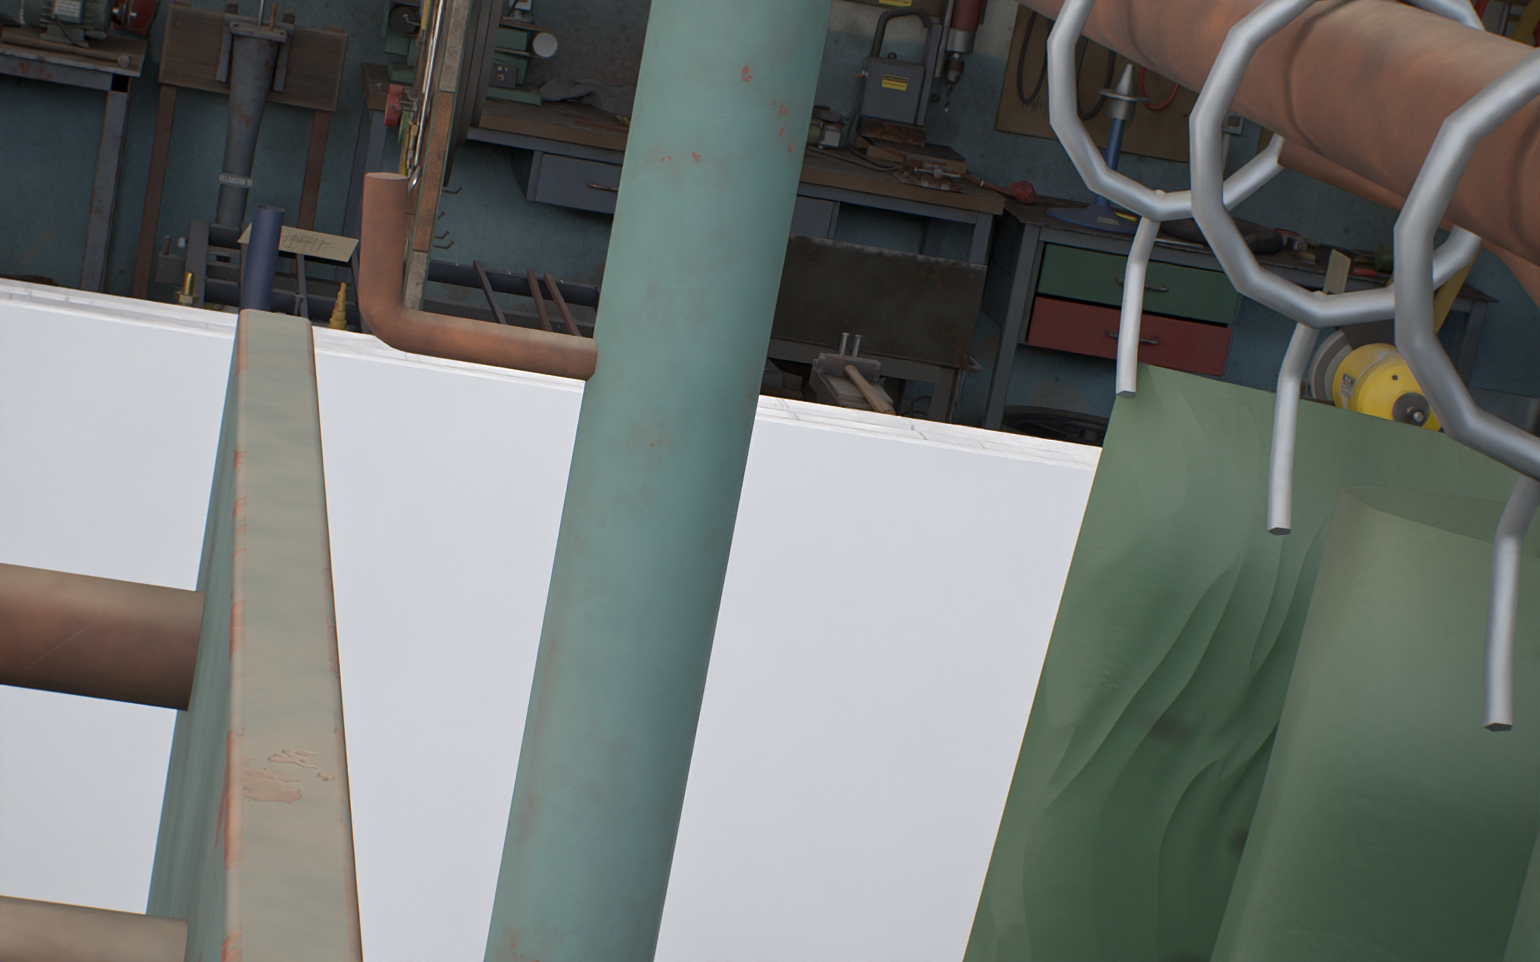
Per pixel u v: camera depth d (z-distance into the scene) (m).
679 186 0.968
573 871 1.008
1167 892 0.560
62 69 8.622
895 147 9.321
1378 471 0.543
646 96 0.975
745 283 0.977
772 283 0.986
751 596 1.363
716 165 0.966
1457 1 0.449
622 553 0.989
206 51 8.965
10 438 1.307
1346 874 0.465
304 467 0.320
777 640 1.368
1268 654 0.552
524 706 1.359
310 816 0.227
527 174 8.944
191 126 9.346
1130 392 0.540
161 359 1.308
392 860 1.366
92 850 1.348
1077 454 1.401
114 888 1.352
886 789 1.389
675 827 1.023
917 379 7.353
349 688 1.348
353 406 1.323
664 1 0.969
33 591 0.348
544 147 8.846
